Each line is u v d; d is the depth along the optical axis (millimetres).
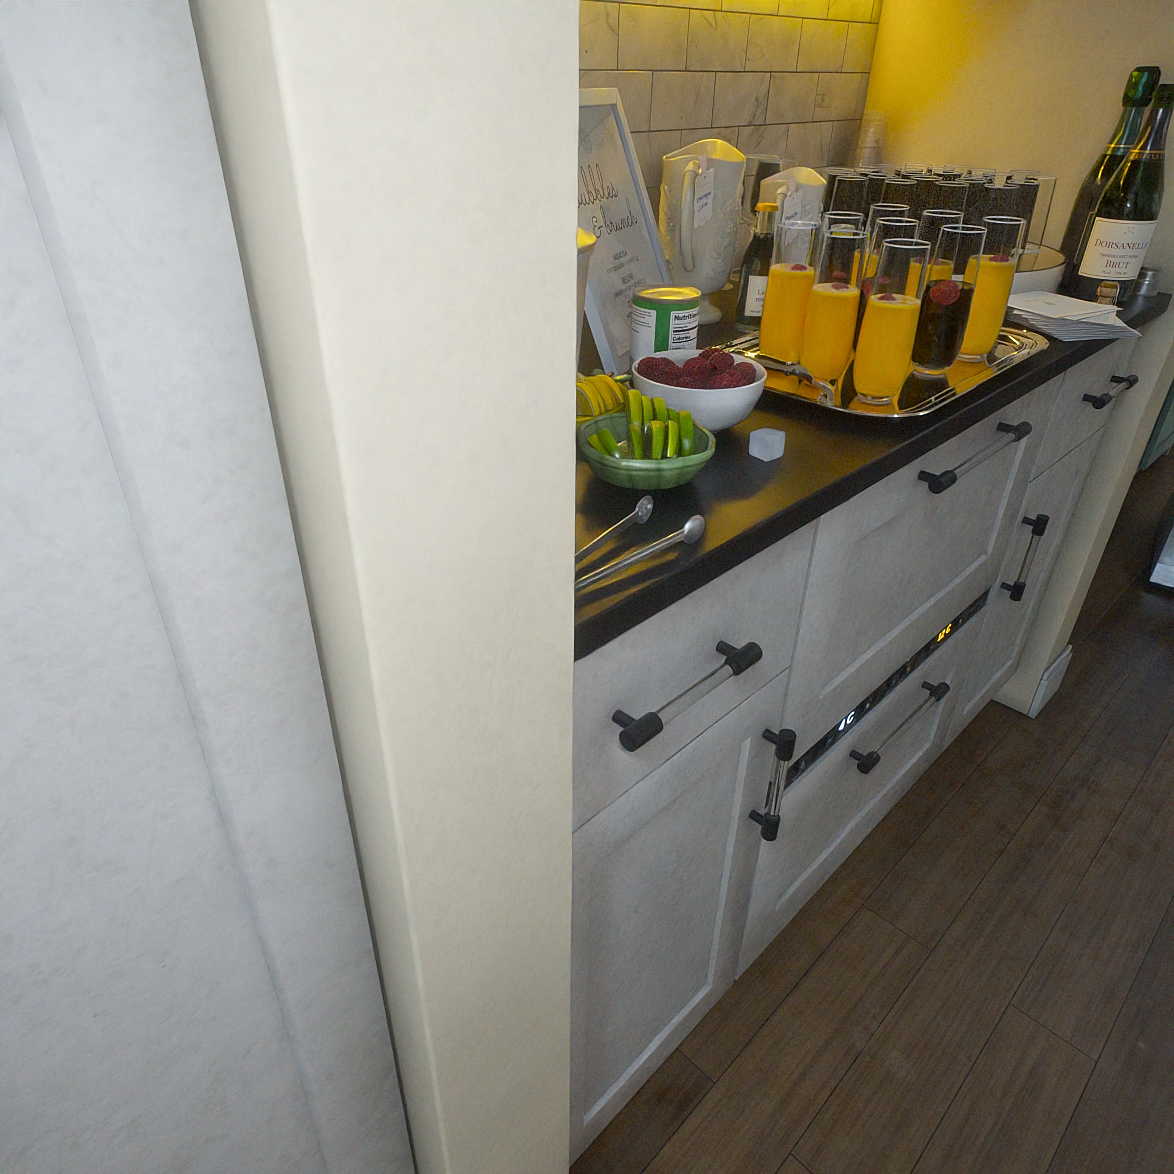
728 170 1111
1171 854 1564
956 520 1156
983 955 1378
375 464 358
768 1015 1284
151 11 283
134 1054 462
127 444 330
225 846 451
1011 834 1598
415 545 392
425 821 477
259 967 506
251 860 459
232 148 314
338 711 459
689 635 720
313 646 433
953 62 1527
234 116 305
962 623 1386
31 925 388
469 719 470
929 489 949
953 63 1527
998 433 1118
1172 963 1373
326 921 523
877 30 1593
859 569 966
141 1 280
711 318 1225
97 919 412
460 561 417
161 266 314
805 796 1123
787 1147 1129
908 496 969
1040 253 1489
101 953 421
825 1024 1274
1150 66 1294
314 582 415
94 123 284
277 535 393
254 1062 536
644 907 893
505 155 346
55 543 331
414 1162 741
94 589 349
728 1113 1164
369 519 367
